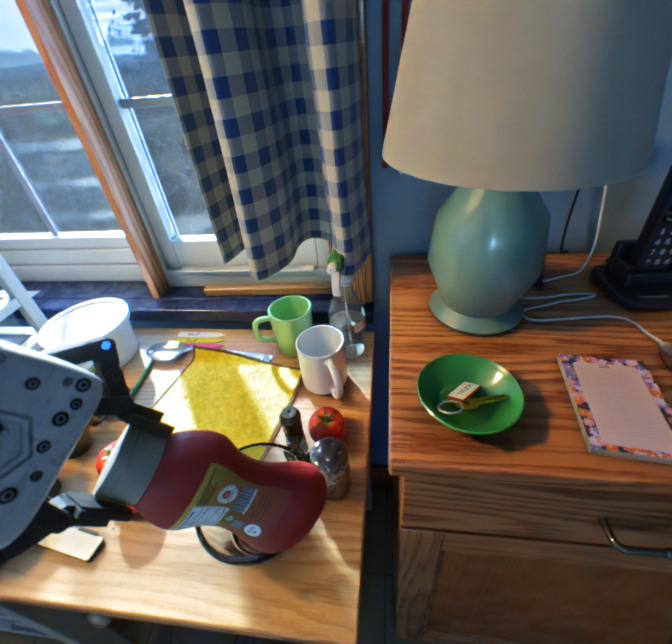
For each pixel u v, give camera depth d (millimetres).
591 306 525
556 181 298
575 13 250
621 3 248
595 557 463
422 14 311
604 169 297
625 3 248
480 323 489
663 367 427
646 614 583
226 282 860
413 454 365
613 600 564
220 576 433
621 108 279
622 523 404
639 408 377
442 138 318
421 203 641
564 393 409
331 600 406
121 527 486
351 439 565
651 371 424
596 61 261
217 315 799
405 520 461
